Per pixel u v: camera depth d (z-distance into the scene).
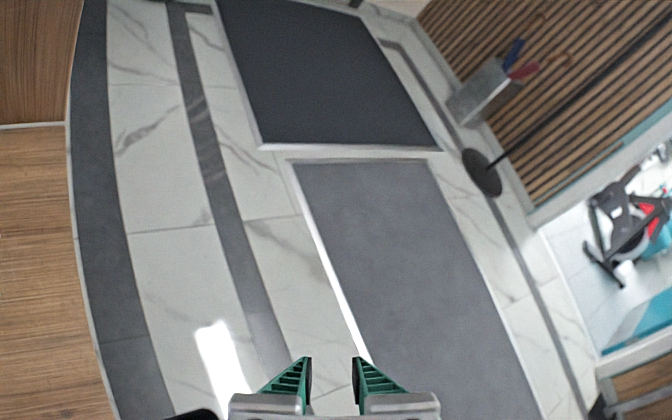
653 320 2.028
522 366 1.712
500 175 2.502
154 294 1.060
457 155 2.316
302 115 1.765
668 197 2.450
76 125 1.156
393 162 1.939
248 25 1.906
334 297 1.386
